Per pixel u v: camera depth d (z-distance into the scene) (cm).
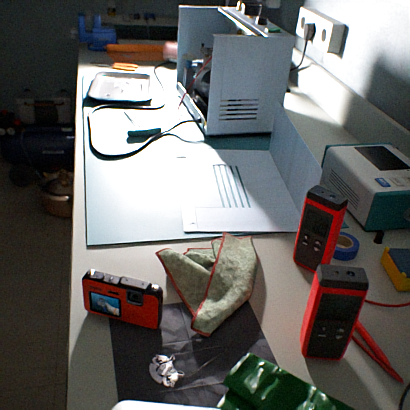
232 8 134.0
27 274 206.4
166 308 69.3
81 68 161.2
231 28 129.8
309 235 76.0
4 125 252.5
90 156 106.8
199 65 133.7
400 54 111.3
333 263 81.3
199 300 70.6
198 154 111.3
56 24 253.4
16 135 254.1
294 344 65.4
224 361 62.0
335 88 136.6
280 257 81.6
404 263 77.1
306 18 149.9
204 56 131.3
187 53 139.3
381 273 80.0
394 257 78.4
